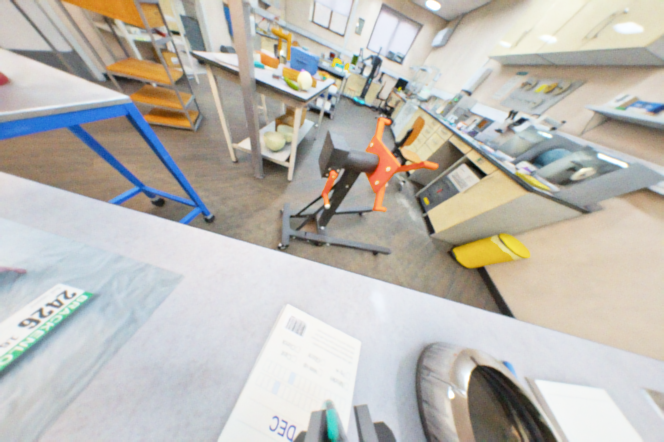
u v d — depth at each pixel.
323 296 0.184
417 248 1.546
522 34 1.769
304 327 0.157
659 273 0.826
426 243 1.641
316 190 1.665
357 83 5.374
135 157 1.241
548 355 0.224
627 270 0.906
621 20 1.087
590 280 1.004
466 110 2.424
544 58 1.576
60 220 0.156
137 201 1.020
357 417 0.053
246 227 1.134
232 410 0.113
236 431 0.107
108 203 0.180
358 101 5.418
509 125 1.500
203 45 2.976
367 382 0.146
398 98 4.545
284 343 0.144
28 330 0.105
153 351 0.120
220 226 1.079
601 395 0.199
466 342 0.200
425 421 0.135
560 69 1.543
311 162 2.015
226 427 0.107
